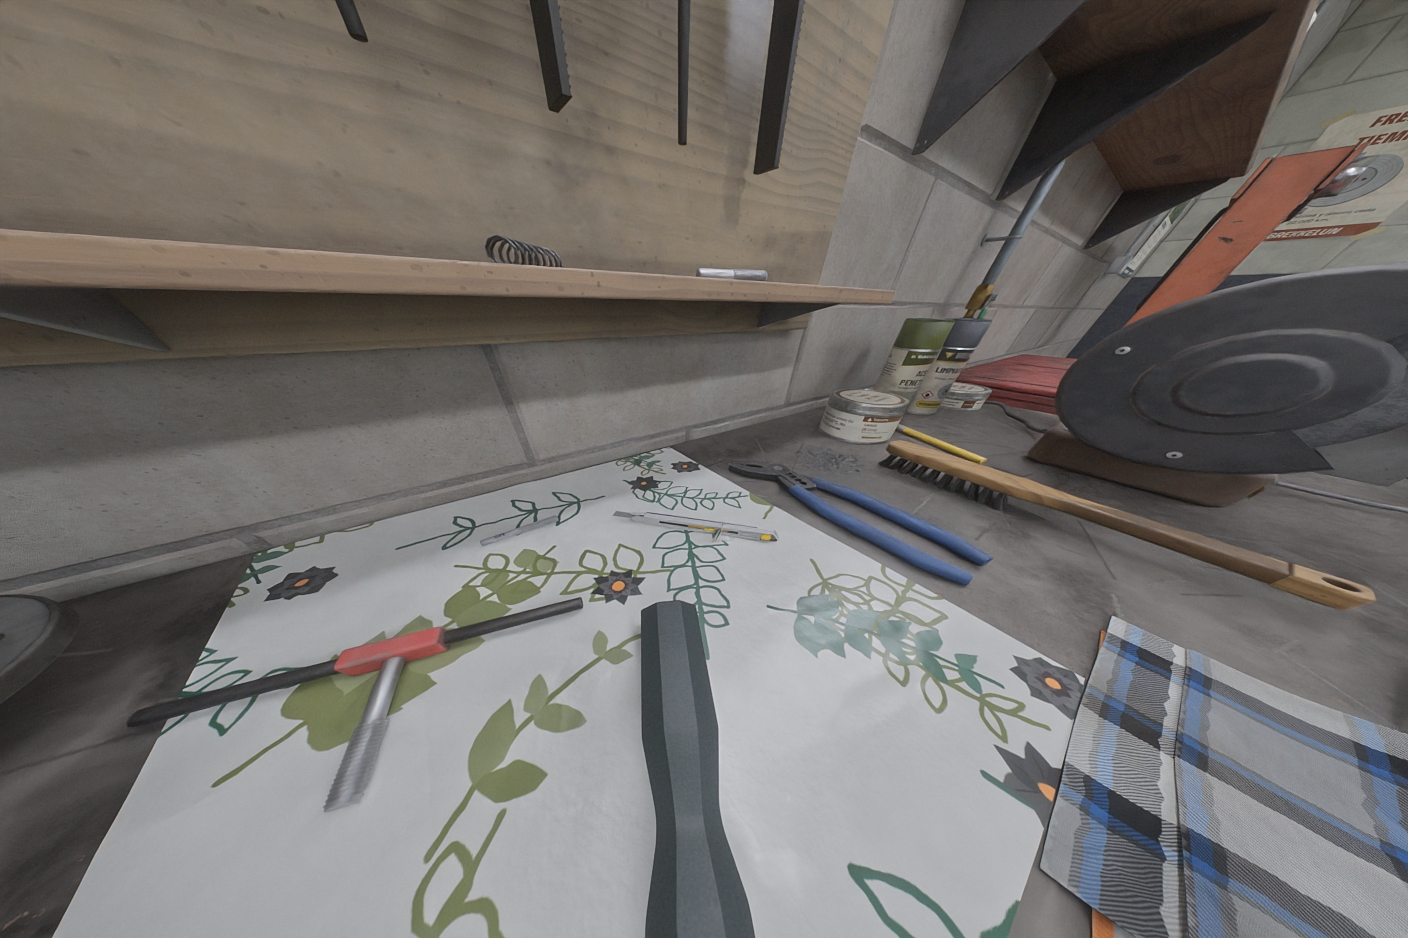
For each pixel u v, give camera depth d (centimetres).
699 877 9.6
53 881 10.8
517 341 25.2
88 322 13.1
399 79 15.8
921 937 10.2
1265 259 151.6
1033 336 128.7
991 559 24.4
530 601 21.1
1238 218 81.0
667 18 19.8
